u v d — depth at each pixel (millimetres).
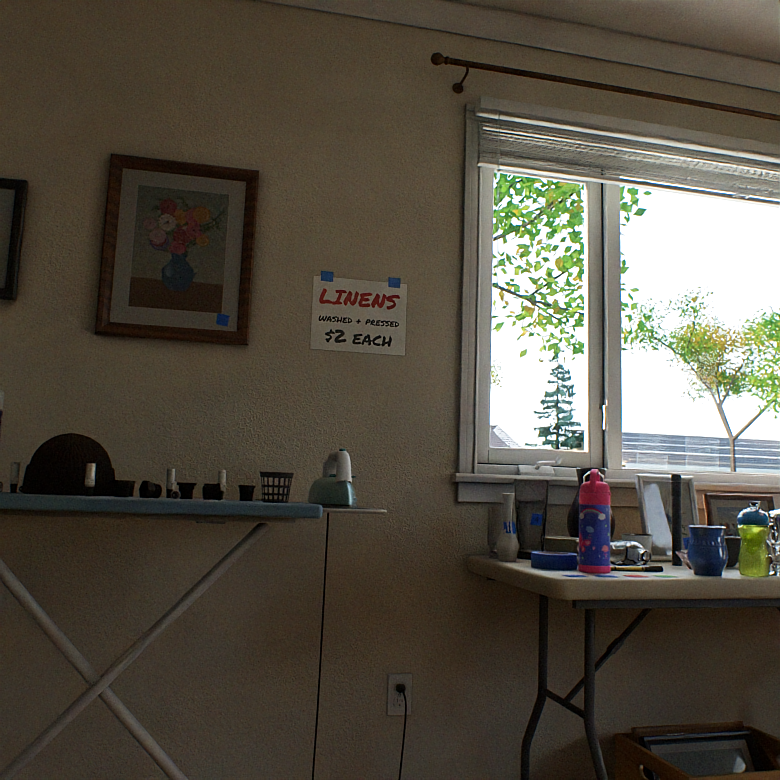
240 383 2166
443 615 2218
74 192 2124
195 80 2240
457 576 2241
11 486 1719
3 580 1687
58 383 2056
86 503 1589
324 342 2232
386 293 2292
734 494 2311
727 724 2230
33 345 2053
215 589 2085
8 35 2133
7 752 1922
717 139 2538
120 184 2134
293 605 2126
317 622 2135
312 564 2151
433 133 2391
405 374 2278
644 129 2477
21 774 1923
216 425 2137
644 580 1692
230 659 2072
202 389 2140
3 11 2137
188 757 2018
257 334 2193
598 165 2463
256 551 2121
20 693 1945
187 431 2118
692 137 2516
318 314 2238
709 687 2381
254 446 2154
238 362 2171
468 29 2446
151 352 2121
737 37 2524
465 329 2320
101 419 2070
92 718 1977
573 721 2268
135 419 2090
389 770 2131
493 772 2196
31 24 2151
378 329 2274
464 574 2246
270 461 2159
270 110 2280
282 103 2291
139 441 2086
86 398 2068
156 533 2067
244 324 2160
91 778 1959
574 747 2259
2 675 1941
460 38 2452
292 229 2252
